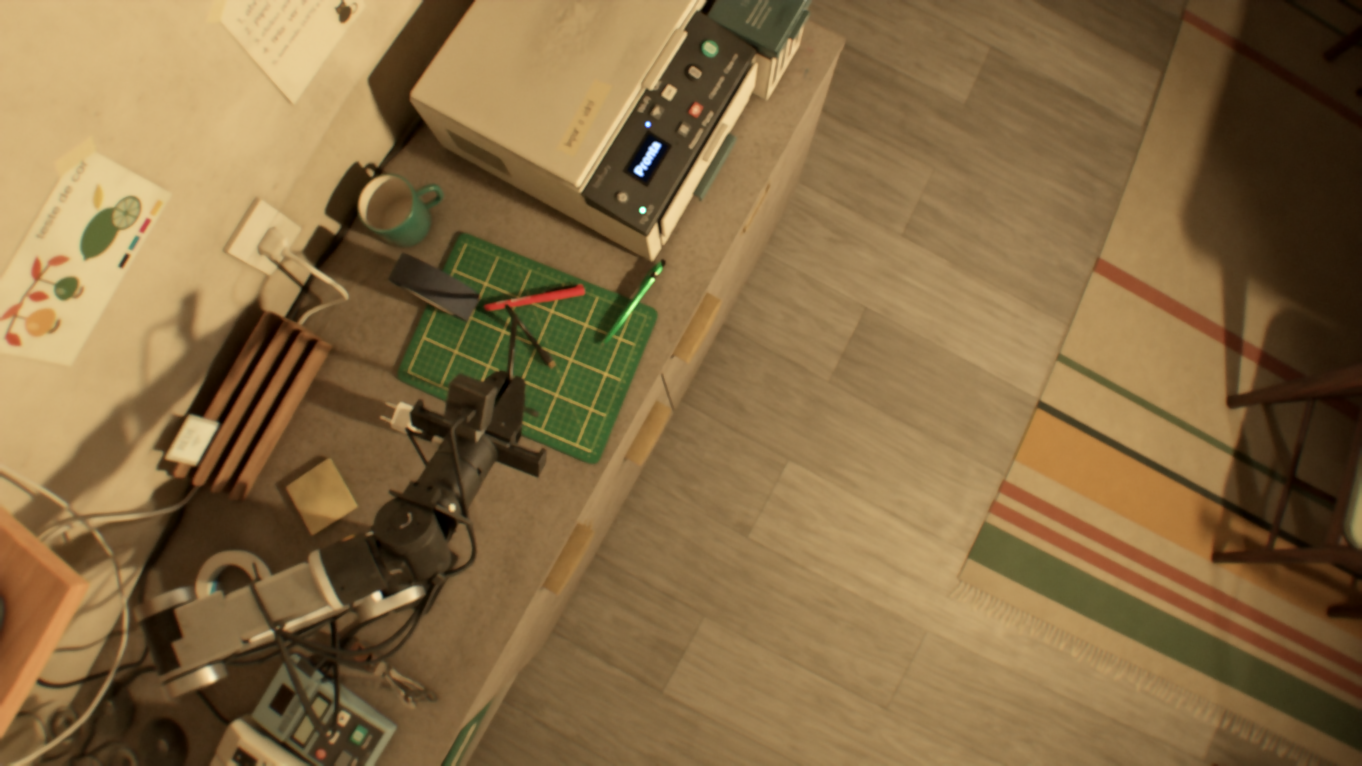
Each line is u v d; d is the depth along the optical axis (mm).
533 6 1094
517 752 1694
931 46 2166
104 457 890
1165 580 1800
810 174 2066
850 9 2192
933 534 1838
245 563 1049
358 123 1121
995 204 2051
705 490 1861
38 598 577
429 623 1058
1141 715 1717
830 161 2075
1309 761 1678
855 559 1822
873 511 1851
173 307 912
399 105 1201
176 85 765
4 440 724
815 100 1352
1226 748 1691
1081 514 1845
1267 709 1710
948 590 1803
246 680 1026
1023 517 1844
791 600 1797
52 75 615
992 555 1820
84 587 597
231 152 895
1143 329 1965
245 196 957
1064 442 1890
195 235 898
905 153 2084
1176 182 2071
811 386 1927
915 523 1844
